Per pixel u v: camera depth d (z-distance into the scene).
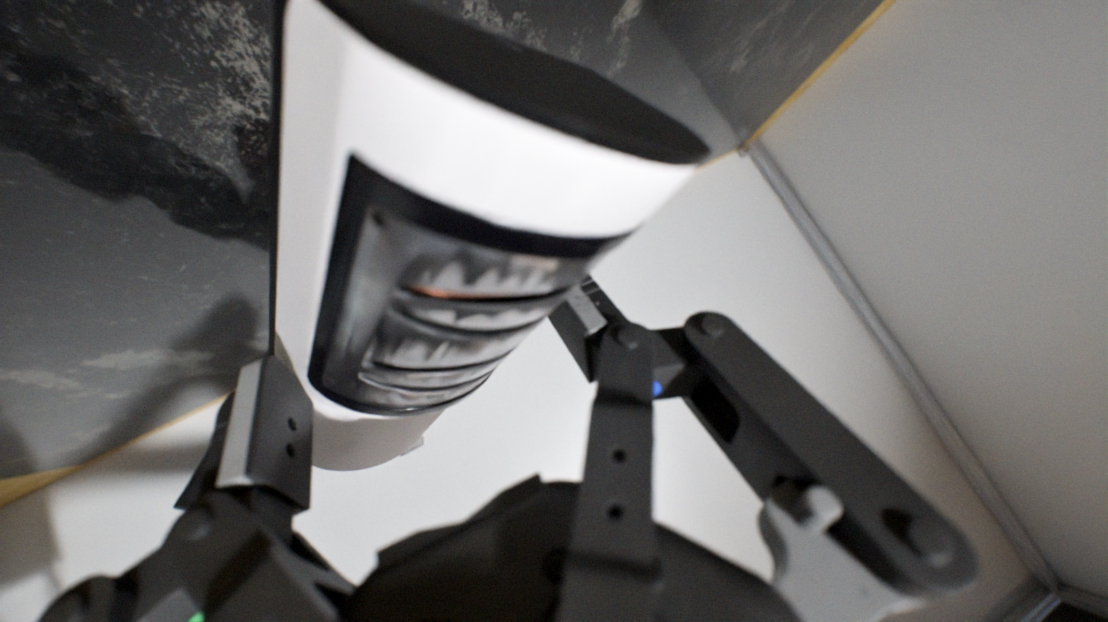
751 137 0.804
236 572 0.066
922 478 0.739
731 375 0.081
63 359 0.333
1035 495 0.673
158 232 0.261
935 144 0.568
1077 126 0.446
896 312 0.739
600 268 0.759
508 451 0.673
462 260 0.059
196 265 0.309
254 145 0.237
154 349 0.391
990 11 0.463
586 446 0.069
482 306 0.070
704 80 0.458
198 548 0.070
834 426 0.071
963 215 0.579
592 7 0.272
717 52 0.414
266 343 0.516
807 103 0.703
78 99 0.172
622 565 0.055
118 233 0.246
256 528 0.071
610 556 0.056
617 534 0.059
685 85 0.446
